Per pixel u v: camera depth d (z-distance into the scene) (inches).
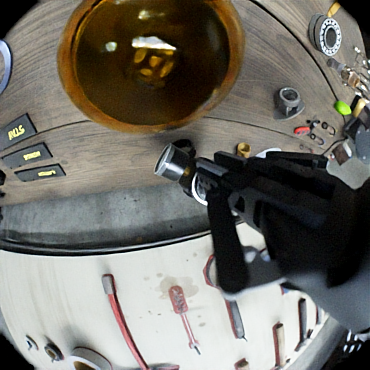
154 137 8.75
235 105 7.68
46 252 7.97
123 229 12.19
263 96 7.12
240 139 11.29
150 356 5.46
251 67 5.09
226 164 4.70
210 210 2.64
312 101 7.36
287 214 2.00
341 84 4.46
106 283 8.02
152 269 10.50
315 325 7.79
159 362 5.15
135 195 14.19
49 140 5.30
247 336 8.01
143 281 9.74
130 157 9.81
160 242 11.69
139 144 8.91
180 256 11.71
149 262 10.74
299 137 12.91
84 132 6.27
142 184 14.10
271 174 3.17
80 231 10.62
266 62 4.69
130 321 7.36
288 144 14.00
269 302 10.63
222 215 2.45
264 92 6.80
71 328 4.49
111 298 7.57
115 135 7.48
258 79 5.85
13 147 3.58
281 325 8.09
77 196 12.09
